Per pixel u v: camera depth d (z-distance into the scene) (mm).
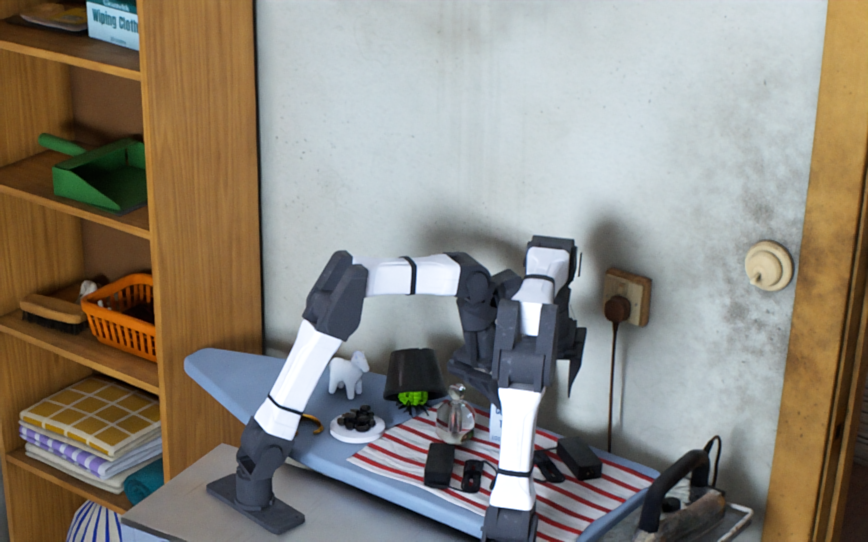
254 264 3527
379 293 2827
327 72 3233
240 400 3223
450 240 3184
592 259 2970
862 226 2570
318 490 3010
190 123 3249
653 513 2670
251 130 3385
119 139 3584
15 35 3405
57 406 3893
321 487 3019
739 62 2612
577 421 3137
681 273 2848
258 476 2901
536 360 2542
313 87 3273
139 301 3737
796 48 2531
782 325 2745
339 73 3213
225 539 2886
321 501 2977
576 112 2871
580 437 2976
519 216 3047
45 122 3711
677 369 2931
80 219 3887
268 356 3667
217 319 3497
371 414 3102
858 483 4485
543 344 2533
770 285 2699
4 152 3653
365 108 3202
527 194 3015
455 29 2981
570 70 2845
